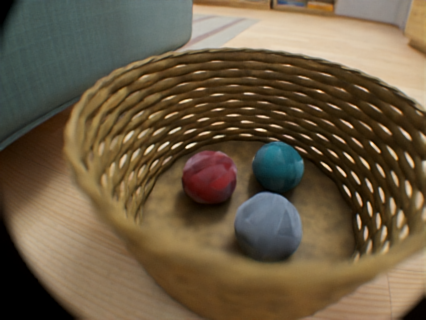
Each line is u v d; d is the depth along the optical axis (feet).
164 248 0.240
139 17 1.073
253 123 1.202
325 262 0.701
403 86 2.308
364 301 0.607
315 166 1.108
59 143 1.155
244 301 0.331
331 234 0.792
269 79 1.088
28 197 0.832
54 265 0.624
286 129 1.168
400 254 0.239
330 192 0.968
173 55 0.902
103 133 0.602
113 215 0.269
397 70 2.840
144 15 1.105
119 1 0.920
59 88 0.738
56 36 0.680
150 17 1.156
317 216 0.859
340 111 0.950
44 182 0.915
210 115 1.128
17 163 0.987
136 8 1.036
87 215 0.808
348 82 0.903
